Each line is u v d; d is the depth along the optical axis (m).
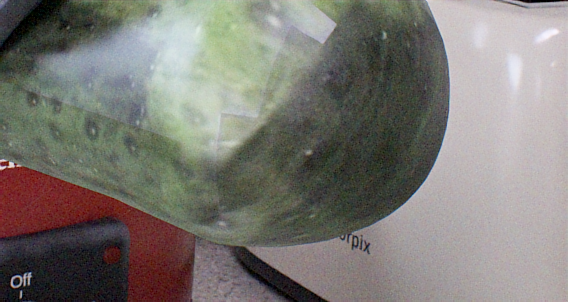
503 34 0.575
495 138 0.576
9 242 0.493
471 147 0.584
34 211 0.501
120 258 0.519
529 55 0.567
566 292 0.577
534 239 0.572
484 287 0.584
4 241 0.493
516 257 0.575
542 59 0.565
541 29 0.568
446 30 0.597
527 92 0.567
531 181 0.569
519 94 0.568
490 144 0.577
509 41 0.572
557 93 0.564
